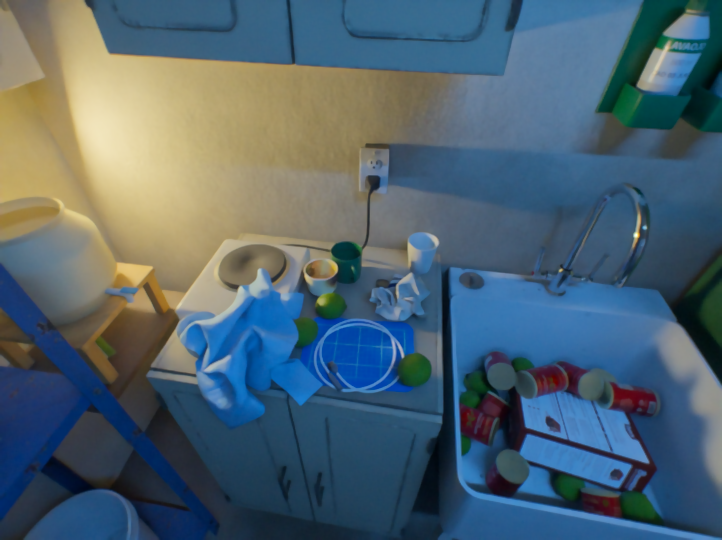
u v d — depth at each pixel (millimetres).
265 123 894
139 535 1008
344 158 921
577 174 853
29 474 574
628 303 960
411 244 972
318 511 1169
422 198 959
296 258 927
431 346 803
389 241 1068
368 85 800
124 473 1438
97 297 869
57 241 776
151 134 965
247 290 804
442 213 978
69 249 788
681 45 610
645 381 986
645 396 919
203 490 1395
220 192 1051
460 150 860
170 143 973
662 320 921
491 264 1063
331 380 724
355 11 482
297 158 942
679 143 777
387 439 756
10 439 599
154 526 1208
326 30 502
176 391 765
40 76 821
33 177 978
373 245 1088
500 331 1032
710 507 761
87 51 852
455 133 836
